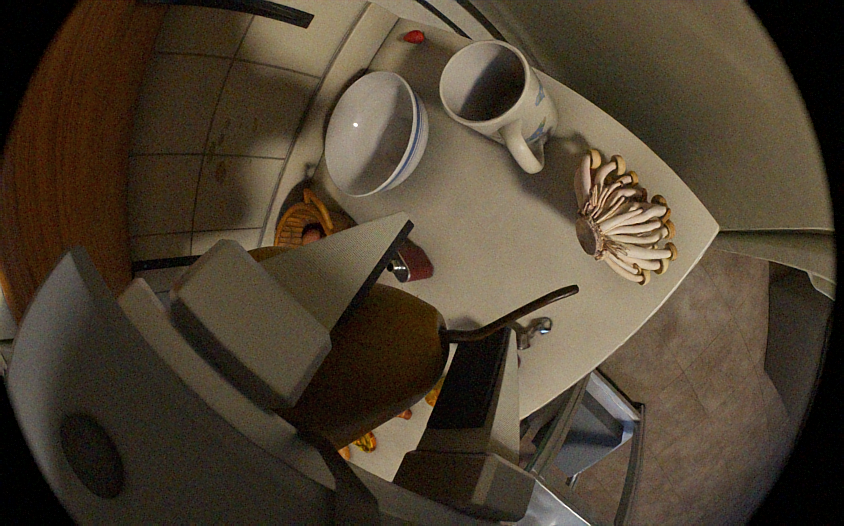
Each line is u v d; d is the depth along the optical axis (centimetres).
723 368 56.9
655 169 18.9
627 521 33.9
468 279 33.1
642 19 11.4
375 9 32.0
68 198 5.1
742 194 16.6
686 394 68.7
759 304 45.1
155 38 15.6
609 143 21.5
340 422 5.9
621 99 32.4
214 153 35.9
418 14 37.5
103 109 7.6
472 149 31.1
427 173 35.3
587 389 86.7
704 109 14.1
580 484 97.2
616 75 26.4
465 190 32.2
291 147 44.8
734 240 27.3
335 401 5.7
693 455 58.8
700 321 67.3
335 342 5.8
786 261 9.8
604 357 23.6
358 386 5.7
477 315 32.7
